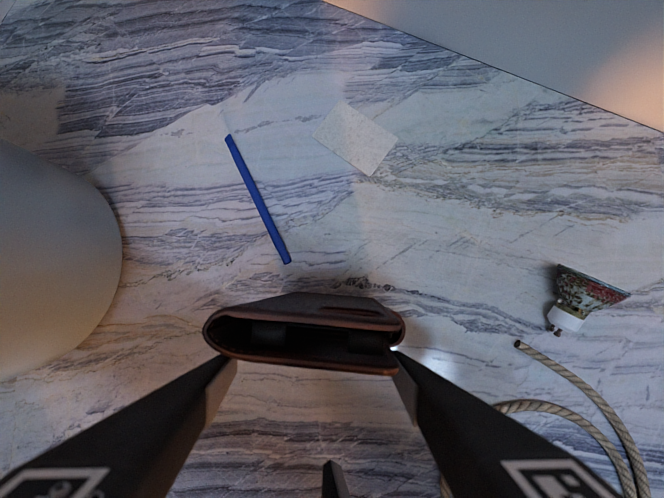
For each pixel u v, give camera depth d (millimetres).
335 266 275
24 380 283
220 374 116
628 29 210
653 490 235
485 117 283
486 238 269
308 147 292
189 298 281
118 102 313
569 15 219
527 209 269
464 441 77
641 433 240
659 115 256
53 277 210
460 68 291
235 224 287
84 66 322
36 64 327
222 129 301
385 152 284
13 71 328
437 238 272
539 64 264
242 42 312
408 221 276
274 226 277
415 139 285
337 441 256
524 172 274
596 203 266
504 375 253
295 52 306
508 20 242
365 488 250
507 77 286
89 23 329
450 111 286
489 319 260
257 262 281
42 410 278
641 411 242
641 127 271
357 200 282
